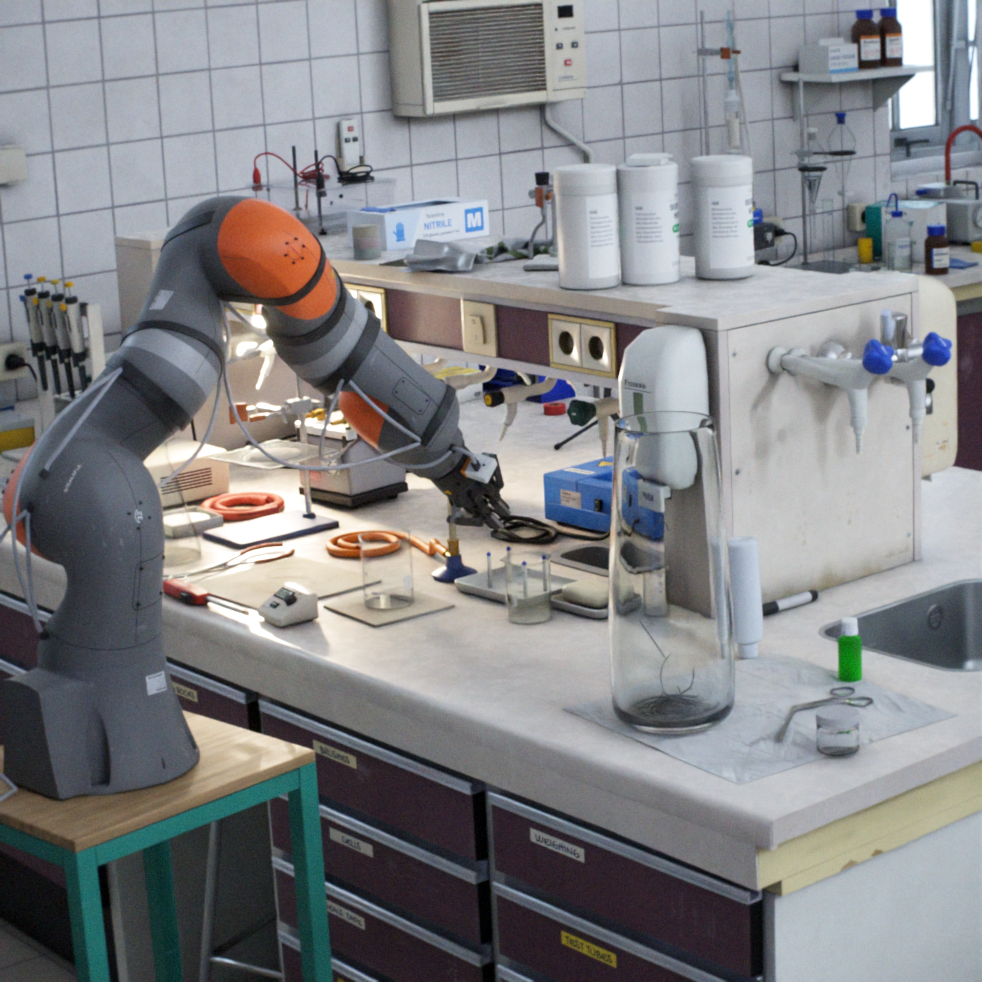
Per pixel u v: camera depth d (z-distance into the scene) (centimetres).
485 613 364.5
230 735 327.2
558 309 379.0
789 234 691.1
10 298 545.2
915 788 297.3
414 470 352.5
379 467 433.6
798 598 358.9
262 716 366.7
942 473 436.3
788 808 279.8
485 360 395.8
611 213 372.0
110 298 562.4
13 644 431.7
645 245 373.6
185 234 320.5
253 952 444.6
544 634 352.4
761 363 350.3
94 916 294.9
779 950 287.3
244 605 374.5
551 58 620.5
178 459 438.2
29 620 424.5
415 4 590.3
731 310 349.3
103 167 555.4
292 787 317.8
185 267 319.0
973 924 312.2
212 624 368.4
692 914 294.5
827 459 362.9
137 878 425.2
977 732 301.2
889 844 295.8
